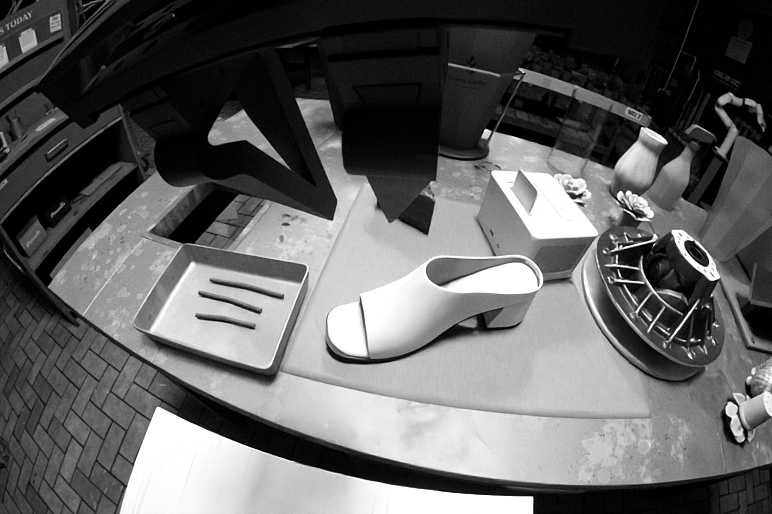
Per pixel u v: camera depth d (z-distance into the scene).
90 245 0.362
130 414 0.879
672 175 0.623
